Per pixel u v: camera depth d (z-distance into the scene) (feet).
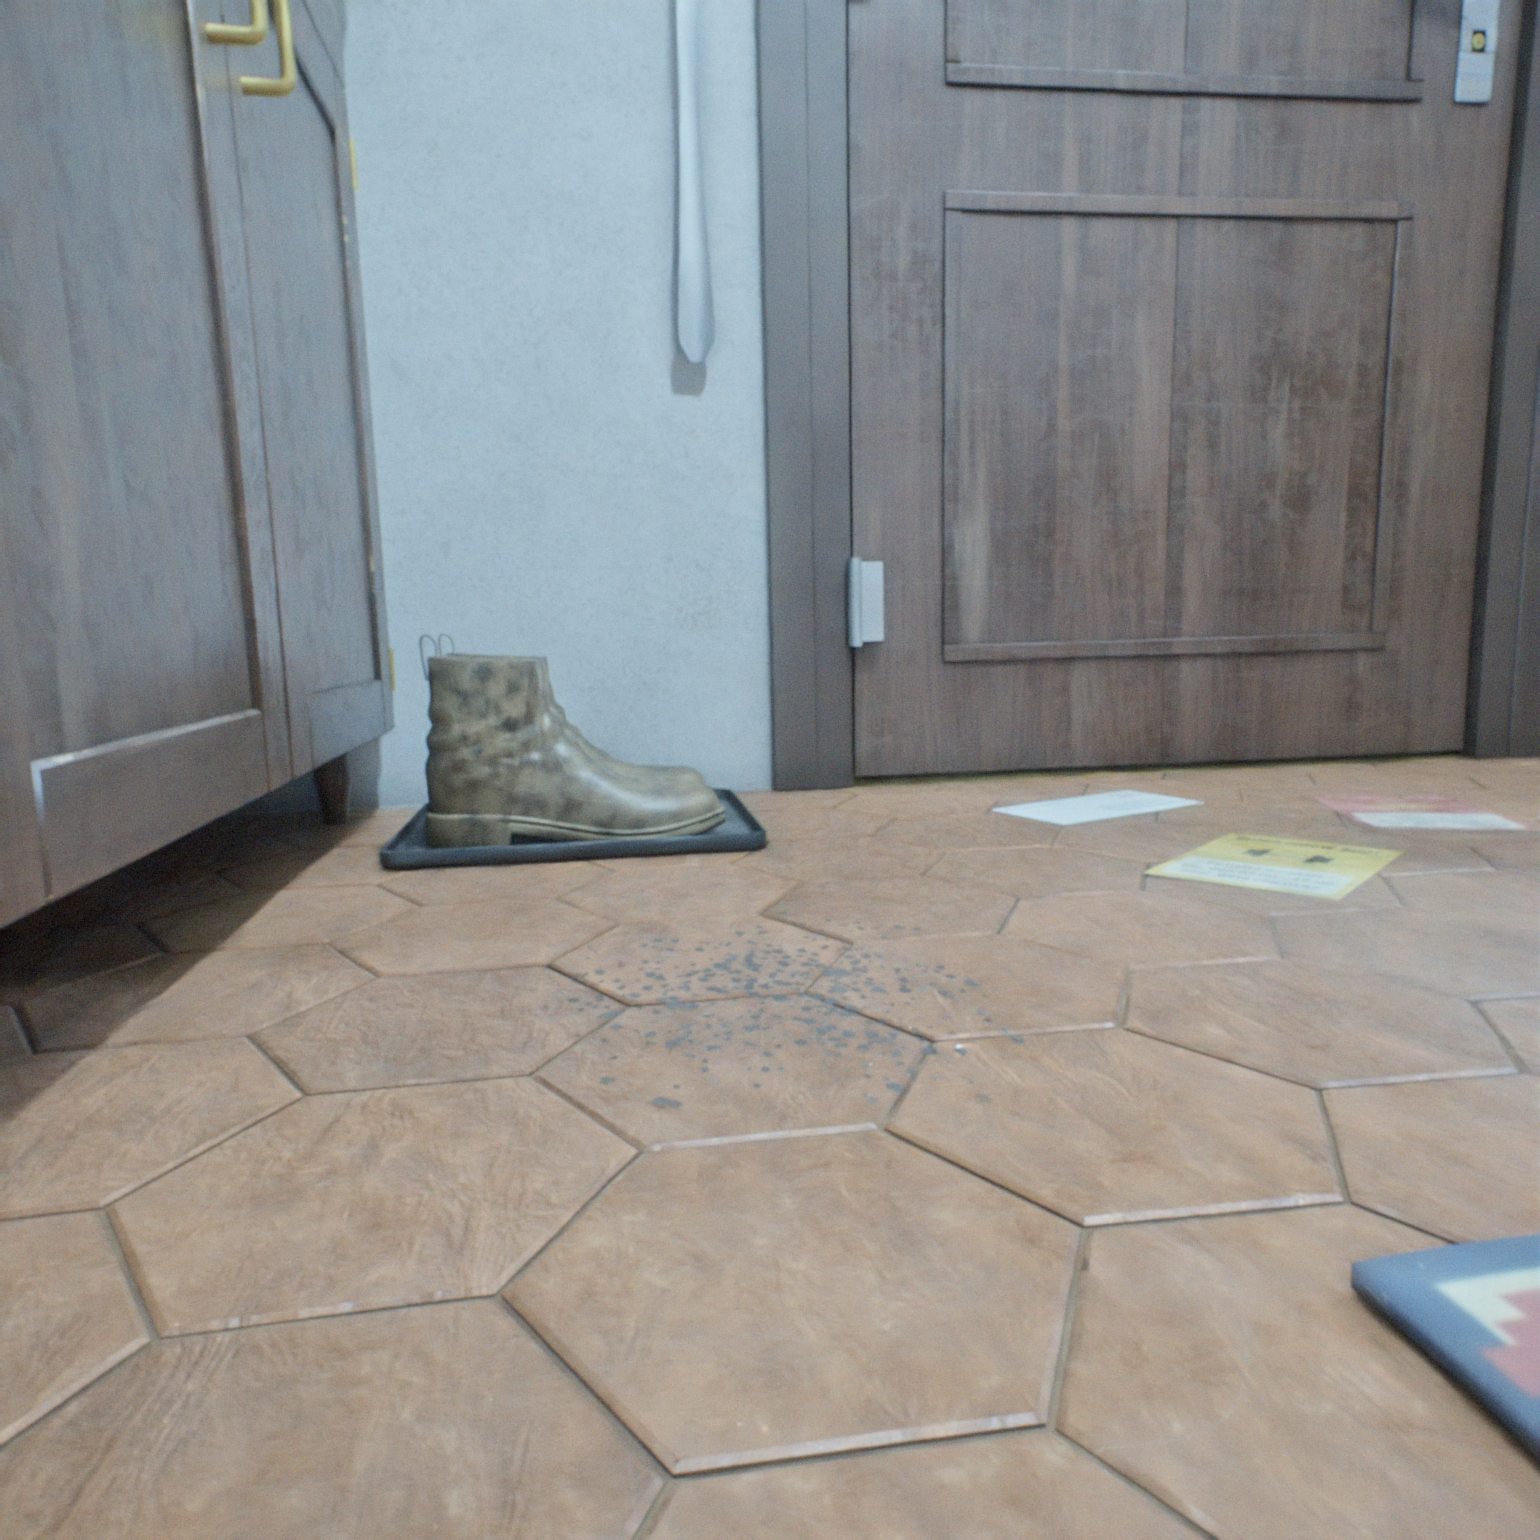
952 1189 1.388
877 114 4.430
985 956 2.330
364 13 4.091
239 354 2.552
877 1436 0.978
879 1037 1.883
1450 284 4.904
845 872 3.134
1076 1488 0.919
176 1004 2.154
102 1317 1.181
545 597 4.449
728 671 4.604
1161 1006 2.016
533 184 4.250
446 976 2.281
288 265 3.117
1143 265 4.678
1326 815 3.854
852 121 4.419
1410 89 4.743
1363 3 4.685
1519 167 4.844
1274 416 4.854
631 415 4.412
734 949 2.416
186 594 2.207
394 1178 1.449
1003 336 4.622
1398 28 4.722
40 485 1.652
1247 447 4.853
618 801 3.485
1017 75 4.479
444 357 4.277
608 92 4.252
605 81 4.246
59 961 2.461
